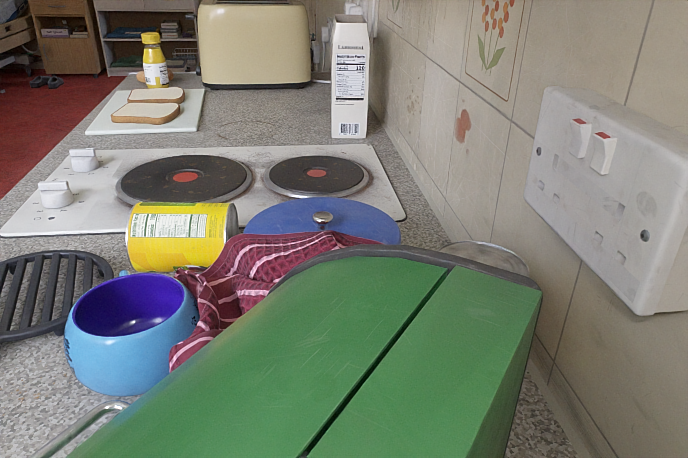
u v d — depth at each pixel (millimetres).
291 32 1234
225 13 1193
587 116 311
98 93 4536
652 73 301
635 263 274
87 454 216
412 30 819
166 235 540
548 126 356
